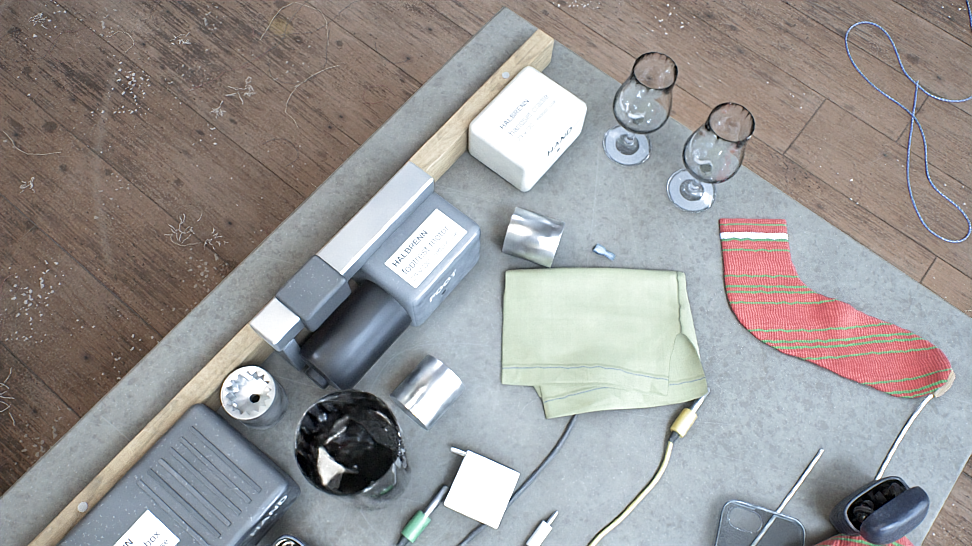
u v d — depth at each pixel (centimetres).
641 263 75.6
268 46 150.9
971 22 159.6
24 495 65.4
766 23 157.7
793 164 145.6
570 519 66.4
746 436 69.7
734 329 73.4
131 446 63.4
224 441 61.8
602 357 70.3
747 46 155.4
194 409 62.7
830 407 71.0
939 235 141.2
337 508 66.0
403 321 68.1
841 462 69.1
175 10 153.3
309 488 66.5
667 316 72.6
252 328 62.5
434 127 80.4
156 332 128.9
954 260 139.4
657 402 70.0
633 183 78.9
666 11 157.9
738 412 70.5
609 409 68.7
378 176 78.0
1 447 120.9
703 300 74.4
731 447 69.2
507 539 65.6
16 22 150.7
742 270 75.3
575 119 75.4
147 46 149.8
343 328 65.8
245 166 140.9
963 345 73.7
